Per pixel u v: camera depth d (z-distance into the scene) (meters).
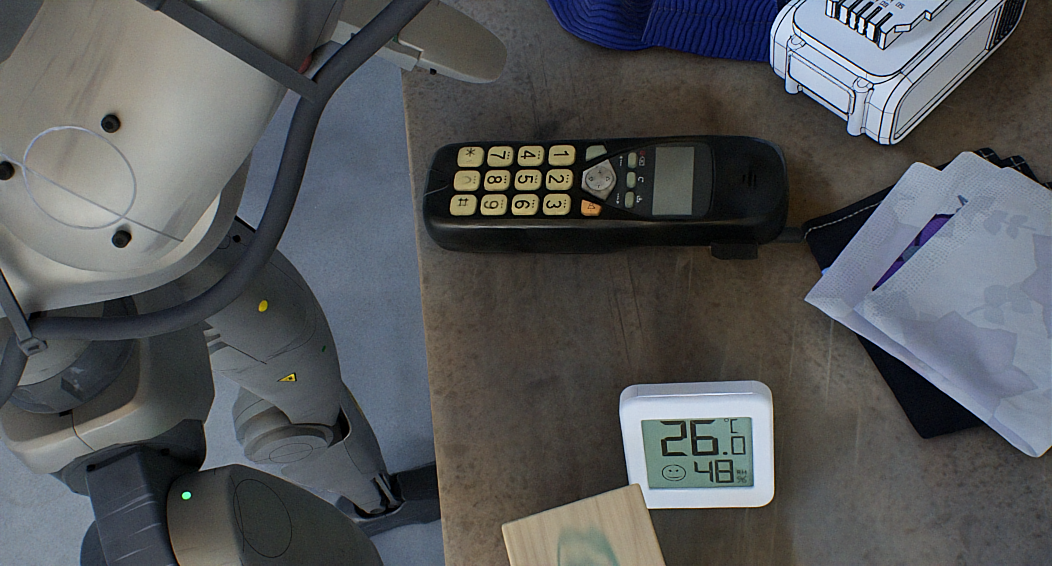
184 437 0.696
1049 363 0.464
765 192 0.502
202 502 0.674
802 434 0.479
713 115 0.565
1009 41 0.553
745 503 0.460
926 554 0.447
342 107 1.724
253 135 0.279
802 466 0.472
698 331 0.510
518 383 0.515
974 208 0.504
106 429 0.649
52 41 0.264
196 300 0.291
